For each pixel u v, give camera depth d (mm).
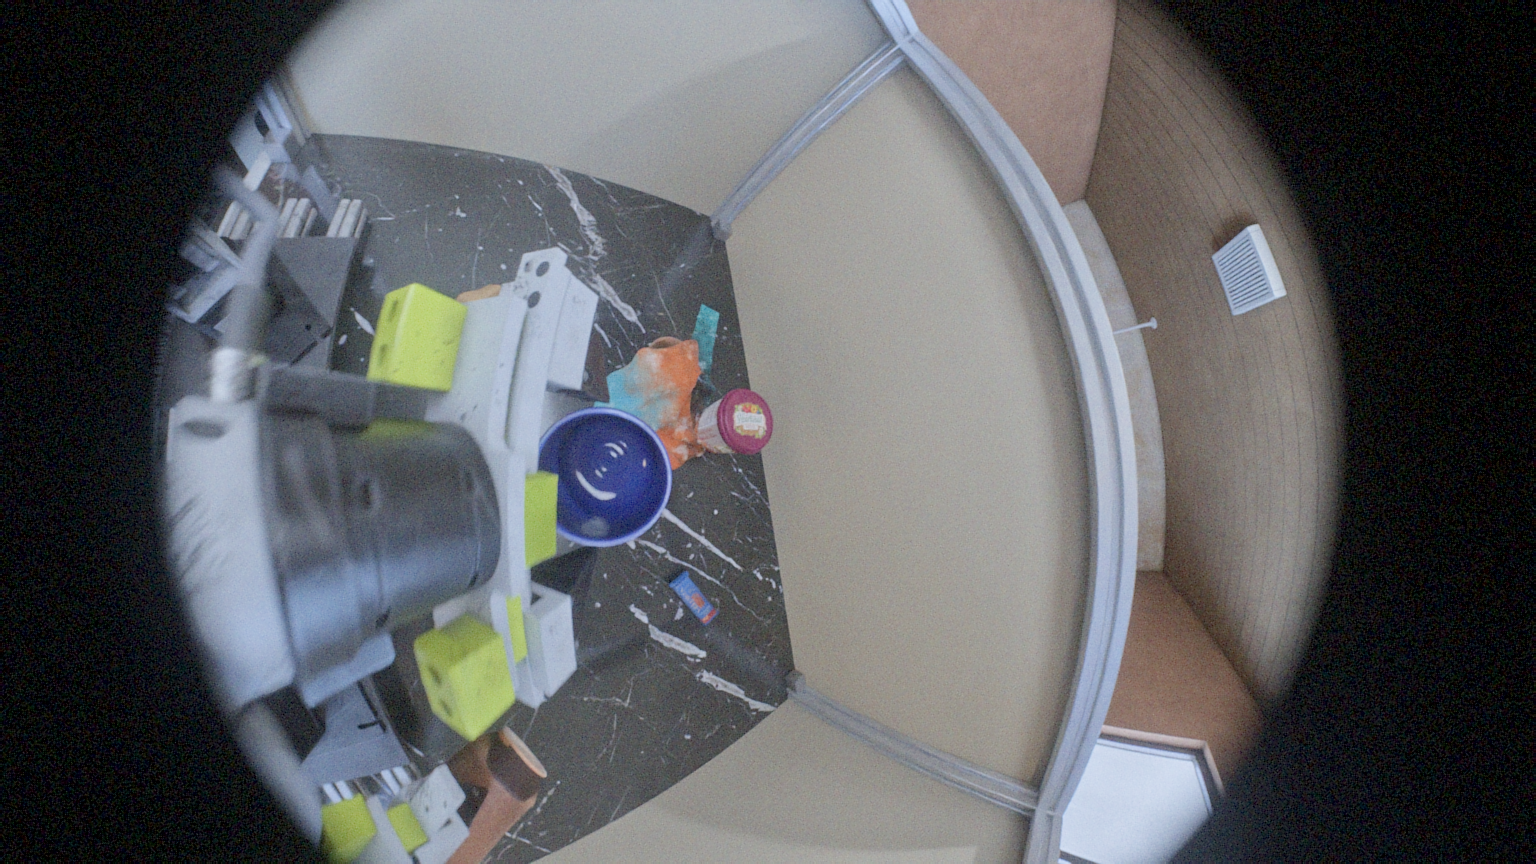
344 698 100
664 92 301
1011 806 169
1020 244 222
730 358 602
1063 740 152
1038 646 224
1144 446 1211
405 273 231
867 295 392
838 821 245
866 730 391
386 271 212
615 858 192
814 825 246
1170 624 675
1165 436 1051
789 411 544
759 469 607
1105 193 952
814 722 468
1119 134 562
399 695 157
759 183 515
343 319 177
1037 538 241
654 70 260
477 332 66
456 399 66
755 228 562
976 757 252
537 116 274
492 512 60
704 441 500
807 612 544
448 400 66
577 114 297
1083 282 163
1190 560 734
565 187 395
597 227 435
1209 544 590
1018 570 256
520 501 67
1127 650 744
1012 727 224
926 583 352
